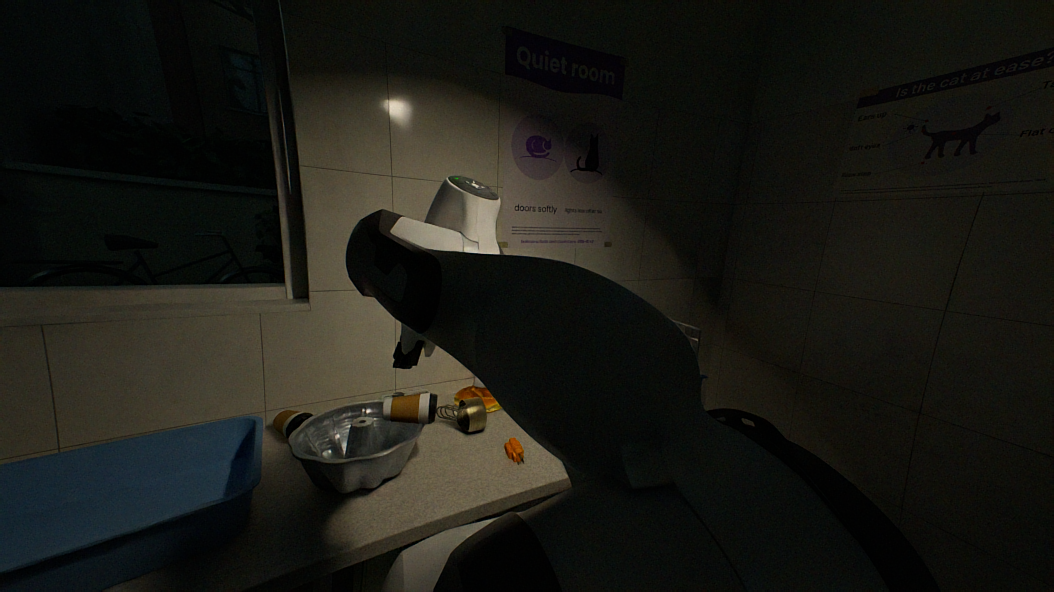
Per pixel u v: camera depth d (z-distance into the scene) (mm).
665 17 1419
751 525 178
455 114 1160
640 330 195
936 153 1263
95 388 945
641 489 191
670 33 1441
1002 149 1173
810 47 1523
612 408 186
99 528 783
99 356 937
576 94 1318
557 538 170
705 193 1669
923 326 1294
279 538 749
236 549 730
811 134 1515
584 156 1375
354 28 1022
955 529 1288
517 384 215
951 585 1313
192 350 997
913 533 1360
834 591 171
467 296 288
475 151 1204
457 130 1170
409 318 315
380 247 391
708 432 211
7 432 911
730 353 1802
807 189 1525
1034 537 1183
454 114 1158
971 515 1260
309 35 987
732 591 159
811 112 1515
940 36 1268
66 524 797
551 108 1287
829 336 1486
